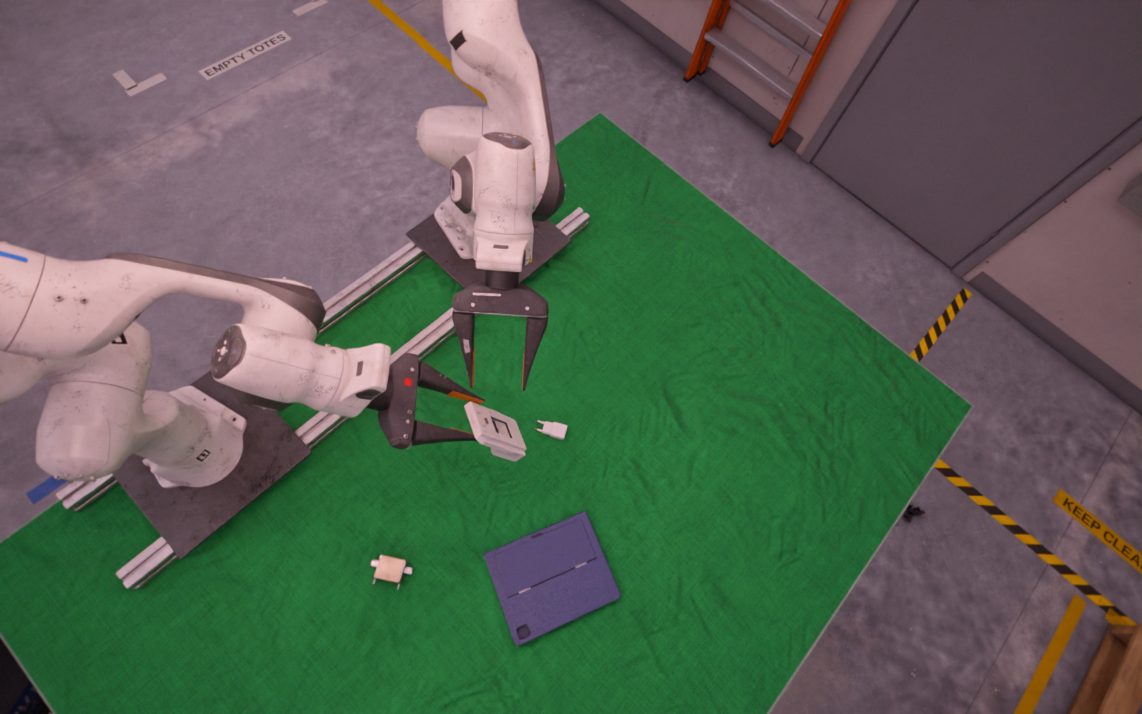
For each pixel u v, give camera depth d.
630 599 1.198
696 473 1.320
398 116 2.788
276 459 1.187
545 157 0.917
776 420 1.393
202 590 1.120
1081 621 2.179
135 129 2.594
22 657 1.047
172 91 2.700
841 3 2.238
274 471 1.177
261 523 1.179
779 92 2.666
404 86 2.867
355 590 1.149
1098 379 2.606
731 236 1.598
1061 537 2.303
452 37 0.844
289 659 1.090
